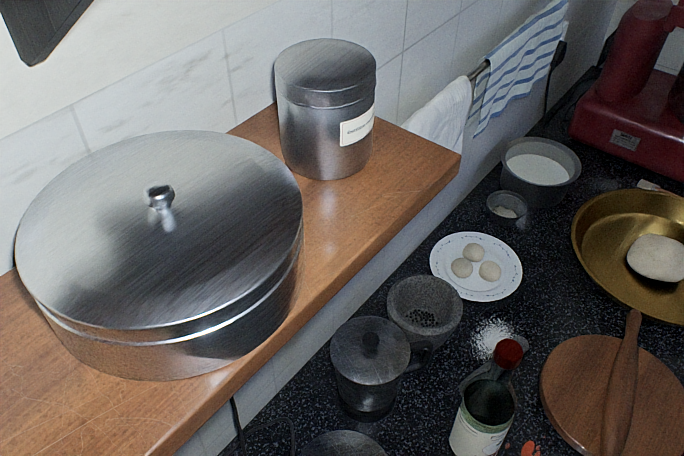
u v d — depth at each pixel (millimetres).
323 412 933
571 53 1462
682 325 997
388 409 913
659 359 1003
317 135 473
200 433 813
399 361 837
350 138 481
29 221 385
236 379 384
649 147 1300
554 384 925
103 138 455
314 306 430
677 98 1258
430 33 809
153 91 472
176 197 395
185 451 802
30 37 343
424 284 1021
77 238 369
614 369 912
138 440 346
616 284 1114
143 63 452
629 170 1360
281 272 373
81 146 442
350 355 842
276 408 937
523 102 1324
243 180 409
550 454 886
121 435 348
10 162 402
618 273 1134
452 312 972
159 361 354
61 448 342
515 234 1213
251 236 372
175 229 374
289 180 416
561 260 1162
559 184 1207
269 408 937
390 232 483
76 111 425
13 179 410
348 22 643
